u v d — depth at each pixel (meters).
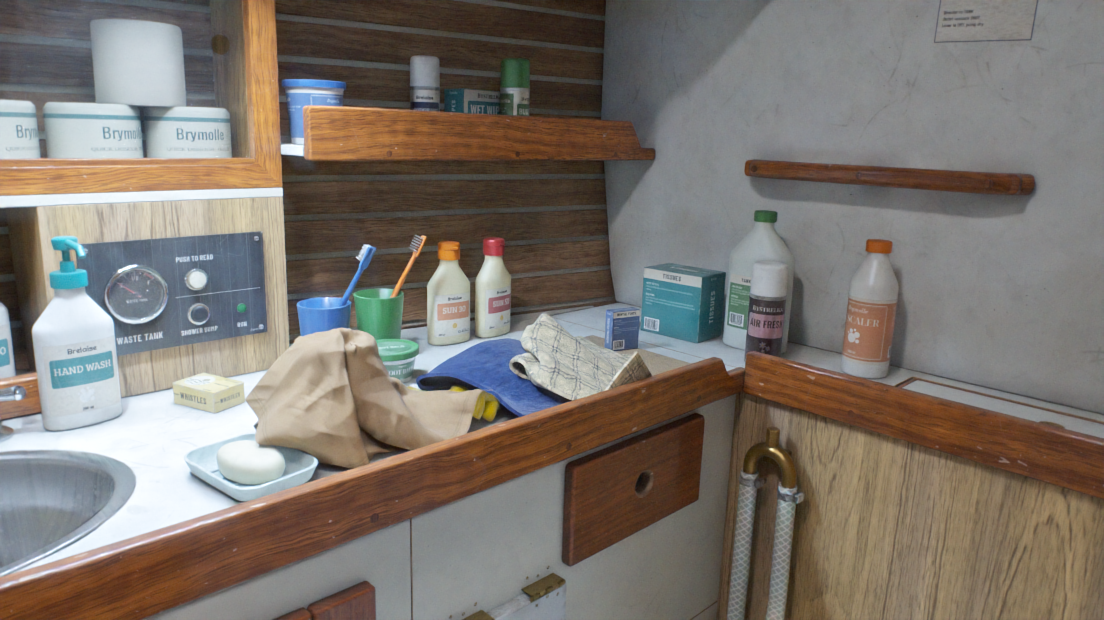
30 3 0.955
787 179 1.165
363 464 0.725
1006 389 1.029
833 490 1.020
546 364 0.928
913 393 0.913
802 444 1.045
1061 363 0.977
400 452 0.780
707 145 1.323
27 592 0.489
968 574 0.906
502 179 1.388
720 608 1.183
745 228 1.290
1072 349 0.967
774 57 1.212
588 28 1.441
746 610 1.148
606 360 1.027
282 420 0.716
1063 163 0.948
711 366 1.018
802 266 1.223
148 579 0.543
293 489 0.624
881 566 0.984
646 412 0.933
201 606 0.594
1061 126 0.945
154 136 0.972
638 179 1.442
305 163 1.181
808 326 1.229
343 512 0.650
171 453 0.759
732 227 1.308
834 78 1.146
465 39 1.306
